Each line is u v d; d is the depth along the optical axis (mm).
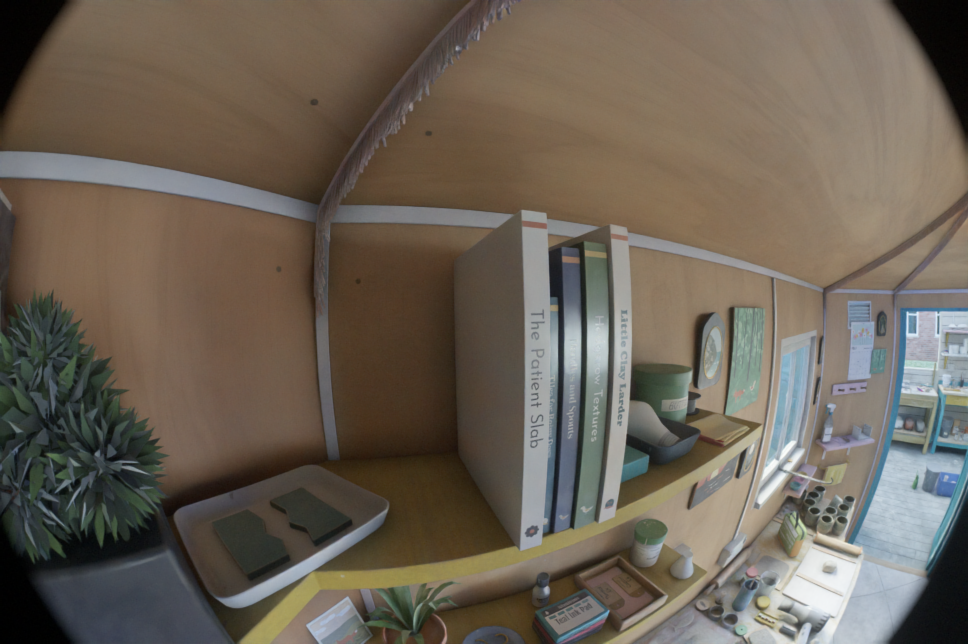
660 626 606
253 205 250
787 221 415
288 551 159
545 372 192
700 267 550
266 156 216
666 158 296
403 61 176
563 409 206
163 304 174
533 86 212
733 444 300
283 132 199
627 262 214
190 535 132
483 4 127
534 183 344
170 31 59
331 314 339
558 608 327
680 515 562
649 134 262
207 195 202
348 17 123
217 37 88
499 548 194
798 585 435
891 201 232
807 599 339
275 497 226
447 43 149
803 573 472
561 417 207
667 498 252
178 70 89
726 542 702
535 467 191
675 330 519
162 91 94
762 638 321
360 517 221
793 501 942
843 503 621
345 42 142
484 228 397
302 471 268
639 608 322
